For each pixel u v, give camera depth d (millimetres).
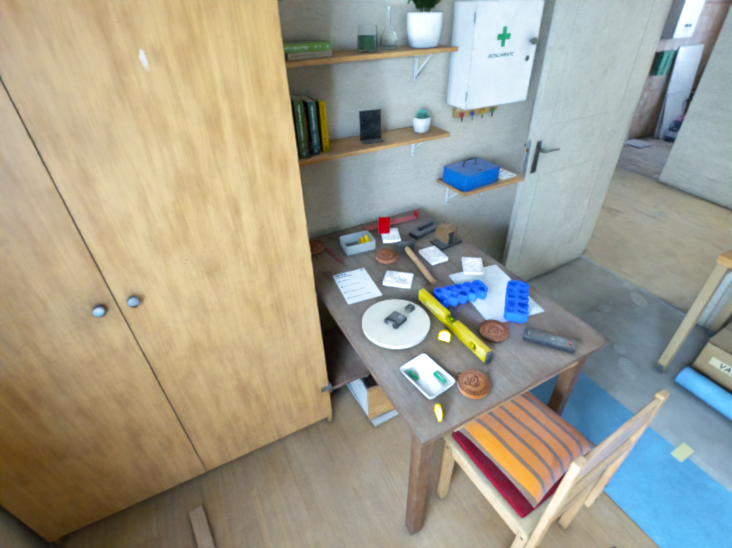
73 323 1083
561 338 1336
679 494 1634
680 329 2008
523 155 2440
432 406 1154
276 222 1222
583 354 1304
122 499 1524
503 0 1663
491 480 1248
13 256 932
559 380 1528
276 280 1335
